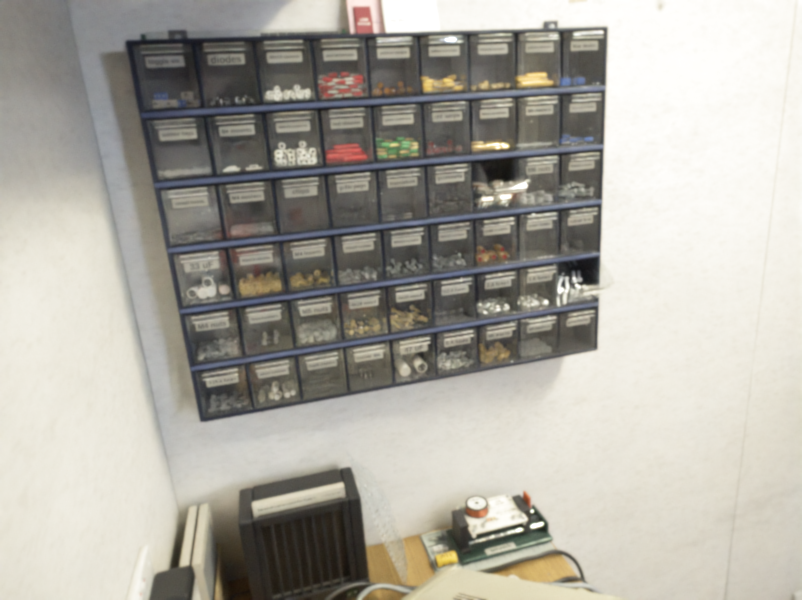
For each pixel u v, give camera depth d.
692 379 1.021
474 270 0.774
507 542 0.895
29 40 0.500
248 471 0.838
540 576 0.840
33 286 0.433
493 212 0.759
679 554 1.136
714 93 0.877
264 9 0.682
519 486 0.981
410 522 0.940
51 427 0.429
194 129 0.636
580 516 1.037
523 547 0.886
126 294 0.709
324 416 0.847
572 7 0.782
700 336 1.000
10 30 0.461
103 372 0.573
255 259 0.692
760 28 0.869
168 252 0.663
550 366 0.932
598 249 0.820
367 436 0.875
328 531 0.784
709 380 1.033
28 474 0.381
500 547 0.885
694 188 0.914
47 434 0.420
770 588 1.244
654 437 1.034
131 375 0.677
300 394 0.762
